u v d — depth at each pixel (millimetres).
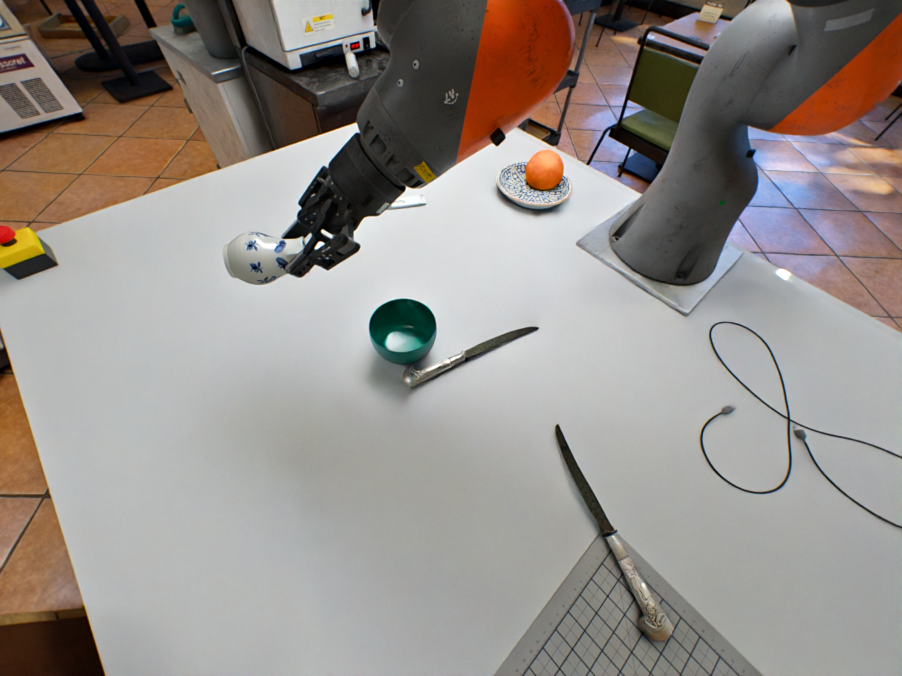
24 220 1896
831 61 436
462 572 466
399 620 435
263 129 1467
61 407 562
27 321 647
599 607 450
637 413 606
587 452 563
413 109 314
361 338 663
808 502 537
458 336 677
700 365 667
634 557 483
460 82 294
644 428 591
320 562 464
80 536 467
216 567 455
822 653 437
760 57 500
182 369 609
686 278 756
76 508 485
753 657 432
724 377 655
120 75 2902
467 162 1019
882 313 1829
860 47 416
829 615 459
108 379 592
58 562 1074
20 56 2129
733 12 4205
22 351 613
